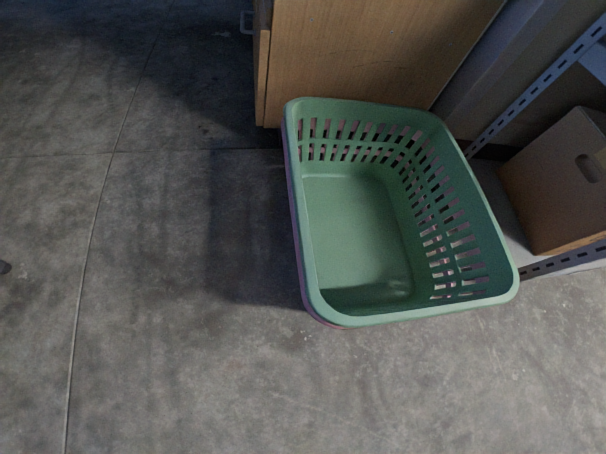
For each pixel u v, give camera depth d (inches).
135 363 19.16
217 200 27.09
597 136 19.74
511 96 22.91
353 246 25.66
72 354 18.53
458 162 20.63
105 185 25.56
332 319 12.98
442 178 22.40
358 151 26.68
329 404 20.37
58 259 21.45
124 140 28.51
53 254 21.54
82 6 41.29
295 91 23.76
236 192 27.89
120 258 22.66
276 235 26.50
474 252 19.50
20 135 26.37
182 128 30.70
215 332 21.51
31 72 31.24
